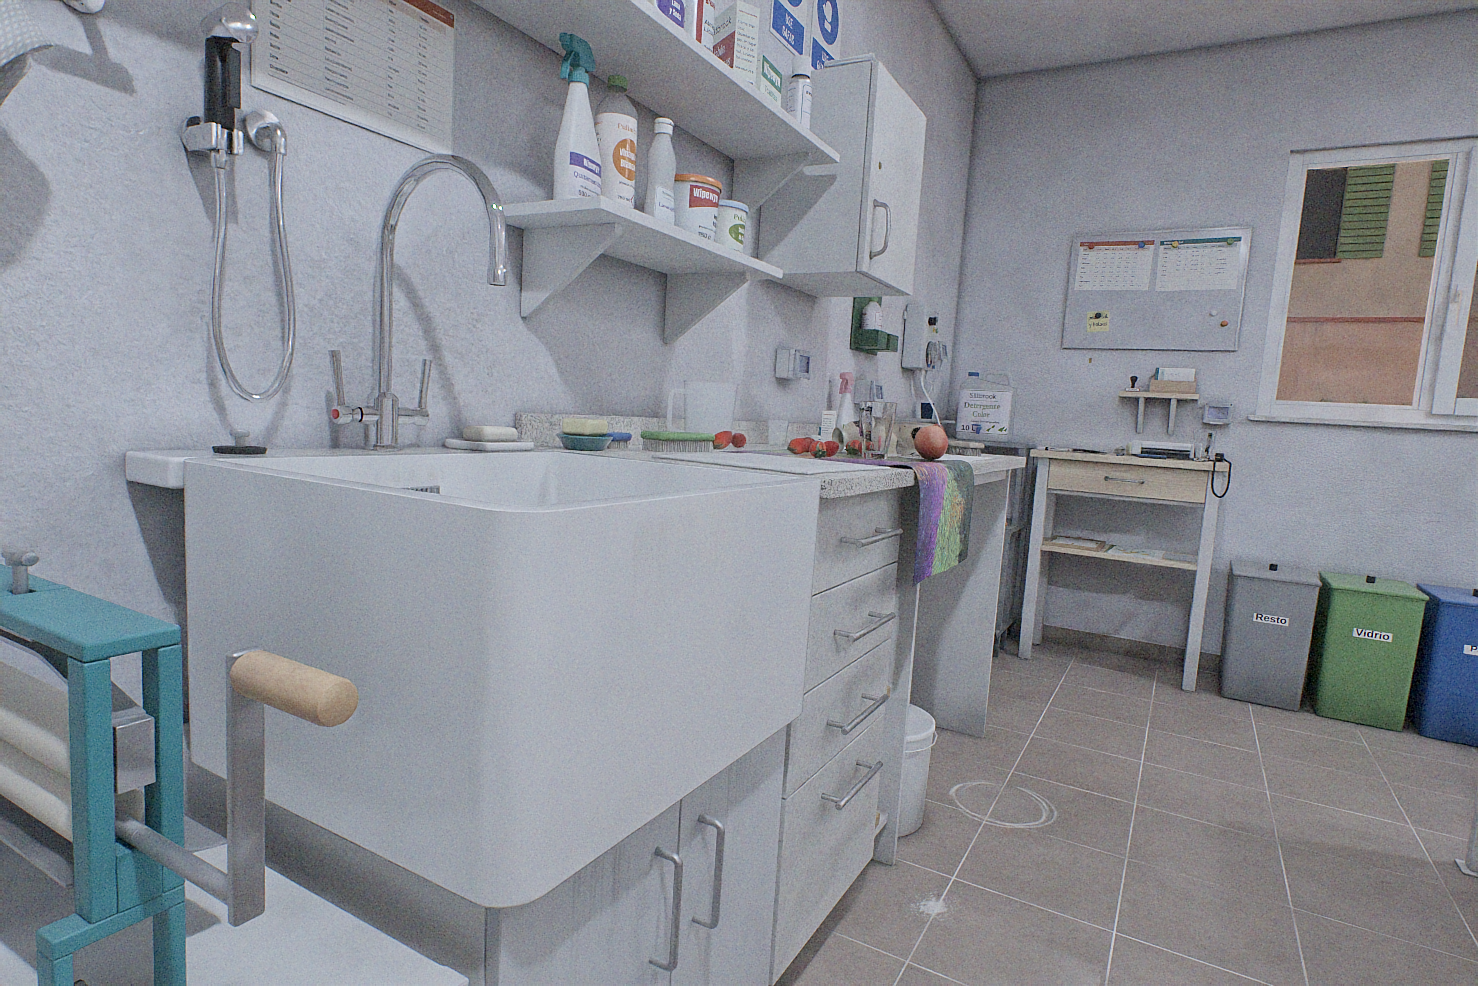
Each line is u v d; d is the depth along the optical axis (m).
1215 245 3.316
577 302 1.544
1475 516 2.978
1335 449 3.171
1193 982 1.468
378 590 0.706
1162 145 3.395
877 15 2.650
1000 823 2.010
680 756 0.863
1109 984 1.449
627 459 1.277
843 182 1.997
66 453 0.869
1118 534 3.576
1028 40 3.333
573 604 0.680
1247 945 1.585
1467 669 2.735
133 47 0.882
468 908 0.707
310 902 0.730
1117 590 3.593
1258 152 3.232
